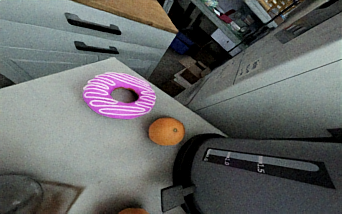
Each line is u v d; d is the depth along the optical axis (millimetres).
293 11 1533
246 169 108
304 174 81
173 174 167
